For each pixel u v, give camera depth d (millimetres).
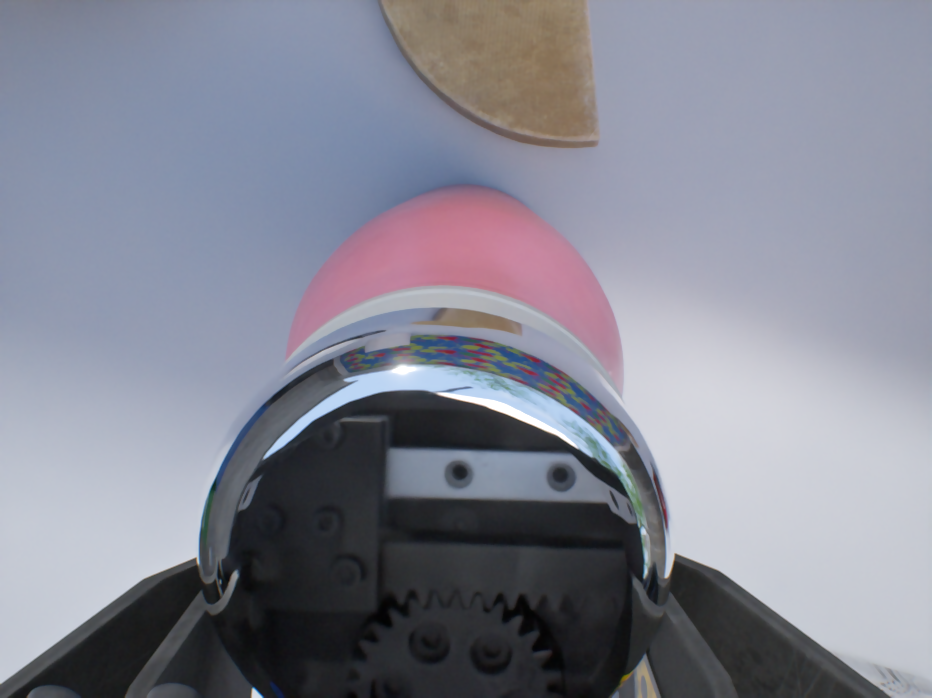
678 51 274
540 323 93
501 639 81
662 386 304
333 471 77
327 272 142
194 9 272
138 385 306
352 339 78
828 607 326
